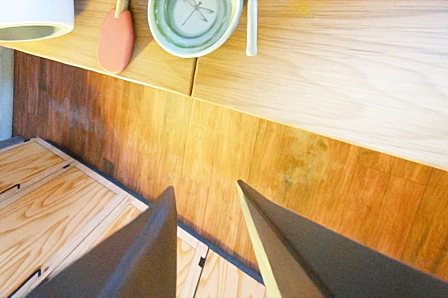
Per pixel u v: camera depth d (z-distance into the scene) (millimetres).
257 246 68
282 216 54
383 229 813
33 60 2021
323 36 153
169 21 206
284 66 166
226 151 1096
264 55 173
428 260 759
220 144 1110
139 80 243
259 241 64
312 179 913
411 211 772
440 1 126
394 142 139
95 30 276
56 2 229
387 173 796
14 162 1514
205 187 1172
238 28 182
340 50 149
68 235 1044
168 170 1295
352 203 853
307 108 160
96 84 1590
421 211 760
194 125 1182
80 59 296
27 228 1056
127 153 1466
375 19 139
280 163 970
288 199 965
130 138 1443
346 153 850
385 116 140
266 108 175
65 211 1170
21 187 1293
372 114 143
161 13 207
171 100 1251
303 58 159
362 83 144
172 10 204
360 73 144
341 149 857
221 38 167
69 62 309
